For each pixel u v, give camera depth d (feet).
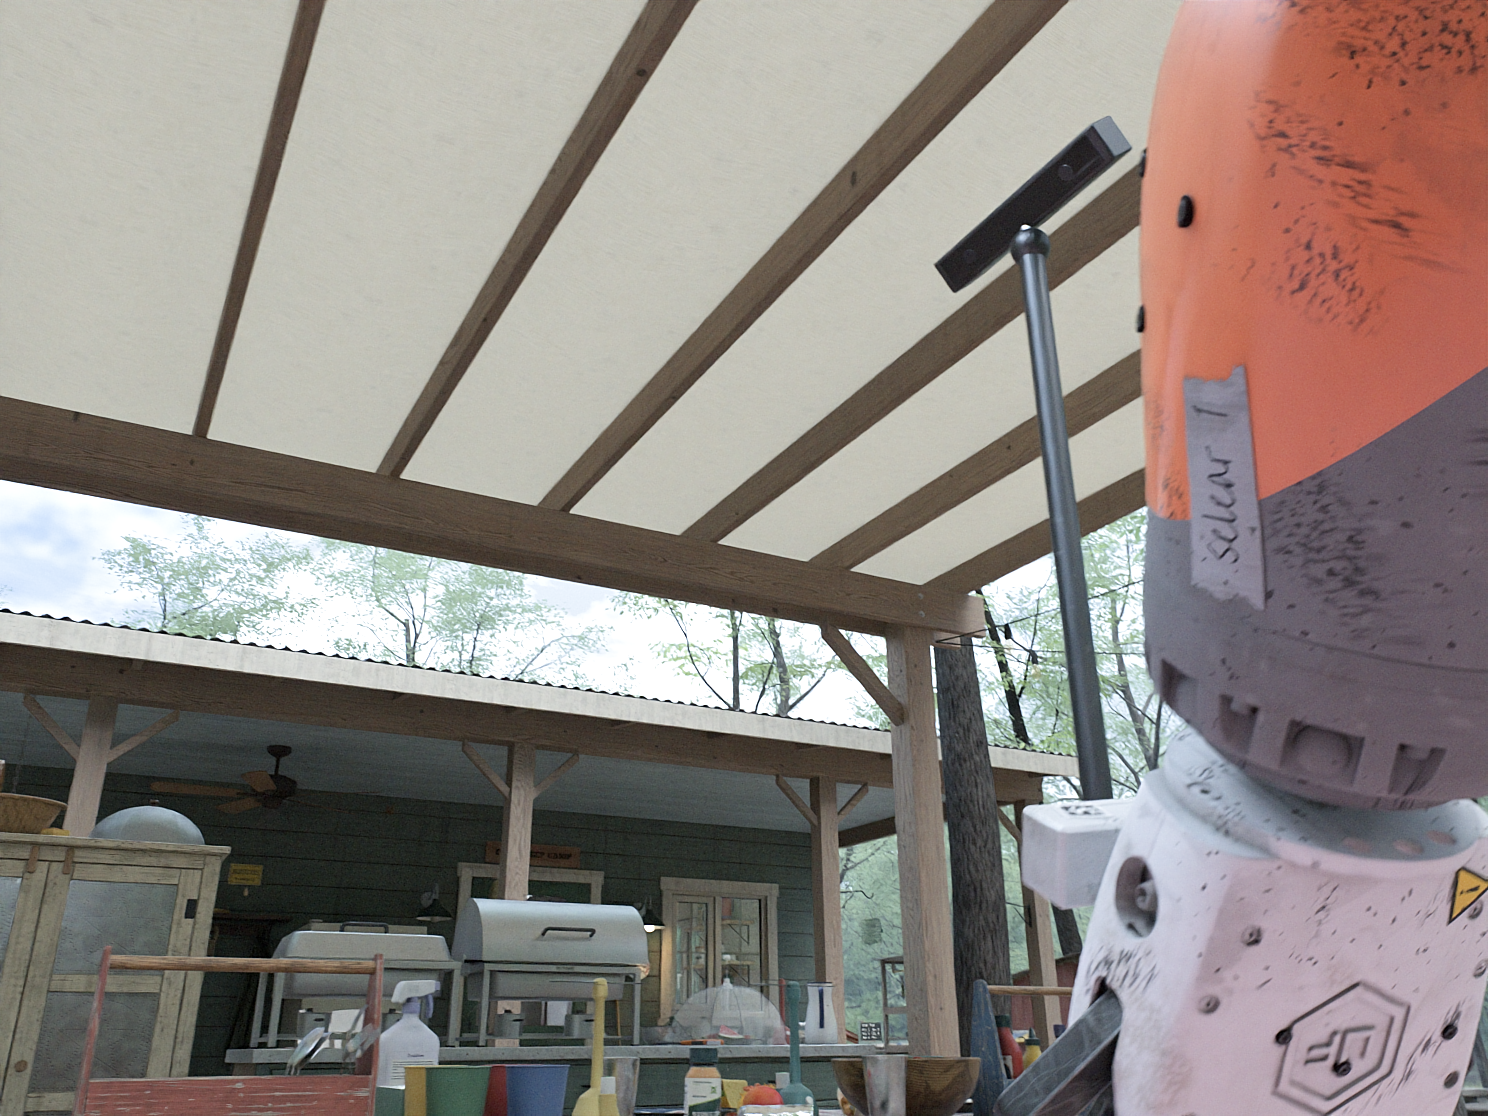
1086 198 9.856
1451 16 0.680
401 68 8.402
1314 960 0.954
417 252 10.289
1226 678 0.892
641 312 11.161
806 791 27.286
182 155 9.204
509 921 13.598
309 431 13.234
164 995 11.798
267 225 10.090
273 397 12.601
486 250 10.418
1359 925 0.955
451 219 9.926
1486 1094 38.485
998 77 8.584
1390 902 0.957
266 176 8.881
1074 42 8.244
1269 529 0.831
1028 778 25.930
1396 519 0.777
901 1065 7.147
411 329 11.472
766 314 11.317
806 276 10.758
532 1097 5.401
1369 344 0.744
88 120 8.820
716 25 8.123
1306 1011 0.969
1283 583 0.836
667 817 30.201
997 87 8.660
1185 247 0.834
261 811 25.988
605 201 9.774
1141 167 0.926
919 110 8.585
